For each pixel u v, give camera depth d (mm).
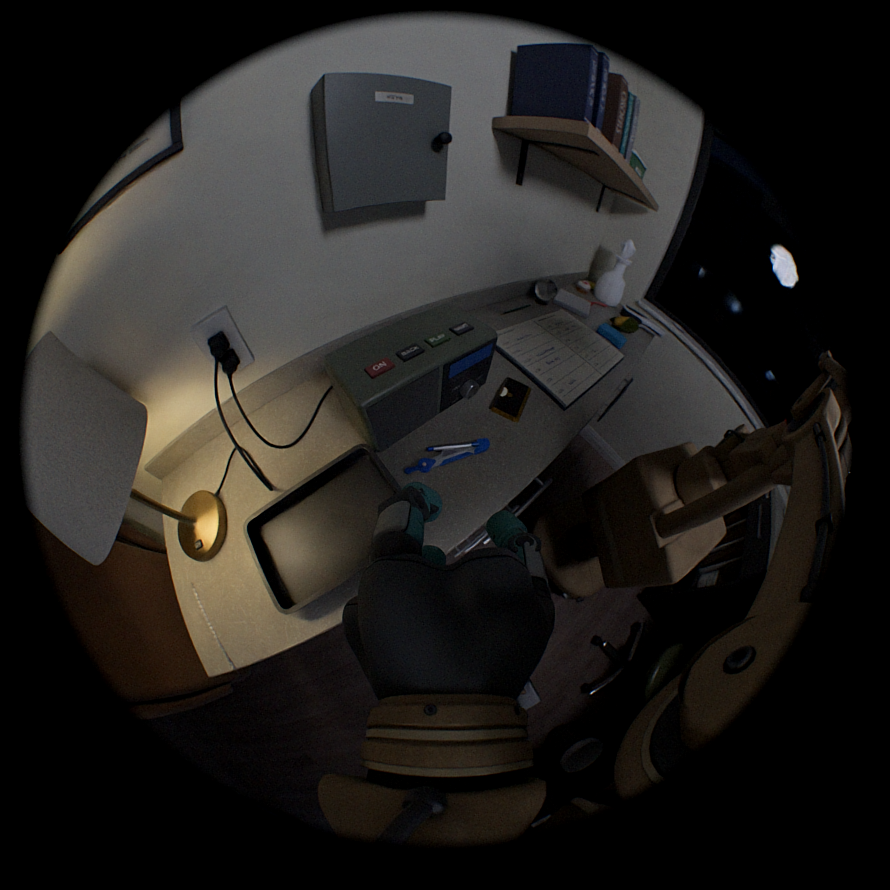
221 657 166
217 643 179
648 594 809
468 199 366
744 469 185
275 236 239
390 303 482
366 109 112
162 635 164
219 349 256
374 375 290
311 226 263
